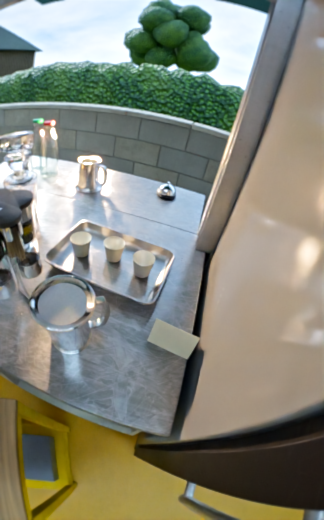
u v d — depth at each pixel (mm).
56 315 312
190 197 952
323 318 121
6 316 389
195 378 382
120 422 307
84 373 356
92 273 531
